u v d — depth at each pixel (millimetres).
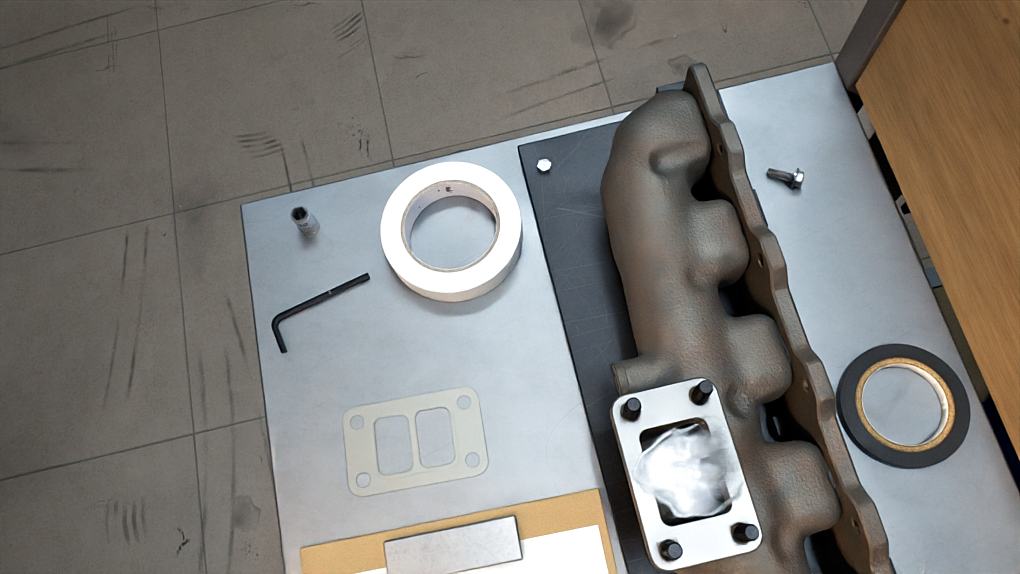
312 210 682
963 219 566
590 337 618
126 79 1836
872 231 635
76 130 1802
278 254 671
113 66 1851
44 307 1664
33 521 1520
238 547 1473
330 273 662
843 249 632
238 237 1681
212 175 1735
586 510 580
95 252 1697
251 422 1548
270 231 679
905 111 607
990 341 569
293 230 677
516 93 1740
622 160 578
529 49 1774
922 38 563
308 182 1710
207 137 1767
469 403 617
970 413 574
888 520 565
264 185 1716
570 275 635
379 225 672
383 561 580
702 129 583
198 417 1560
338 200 683
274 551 1466
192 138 1770
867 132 1642
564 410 609
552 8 1805
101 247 1700
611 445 590
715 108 578
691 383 503
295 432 620
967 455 575
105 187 1747
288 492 606
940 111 562
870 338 608
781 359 523
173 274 1665
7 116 1829
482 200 663
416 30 1815
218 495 1507
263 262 670
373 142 1729
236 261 1663
